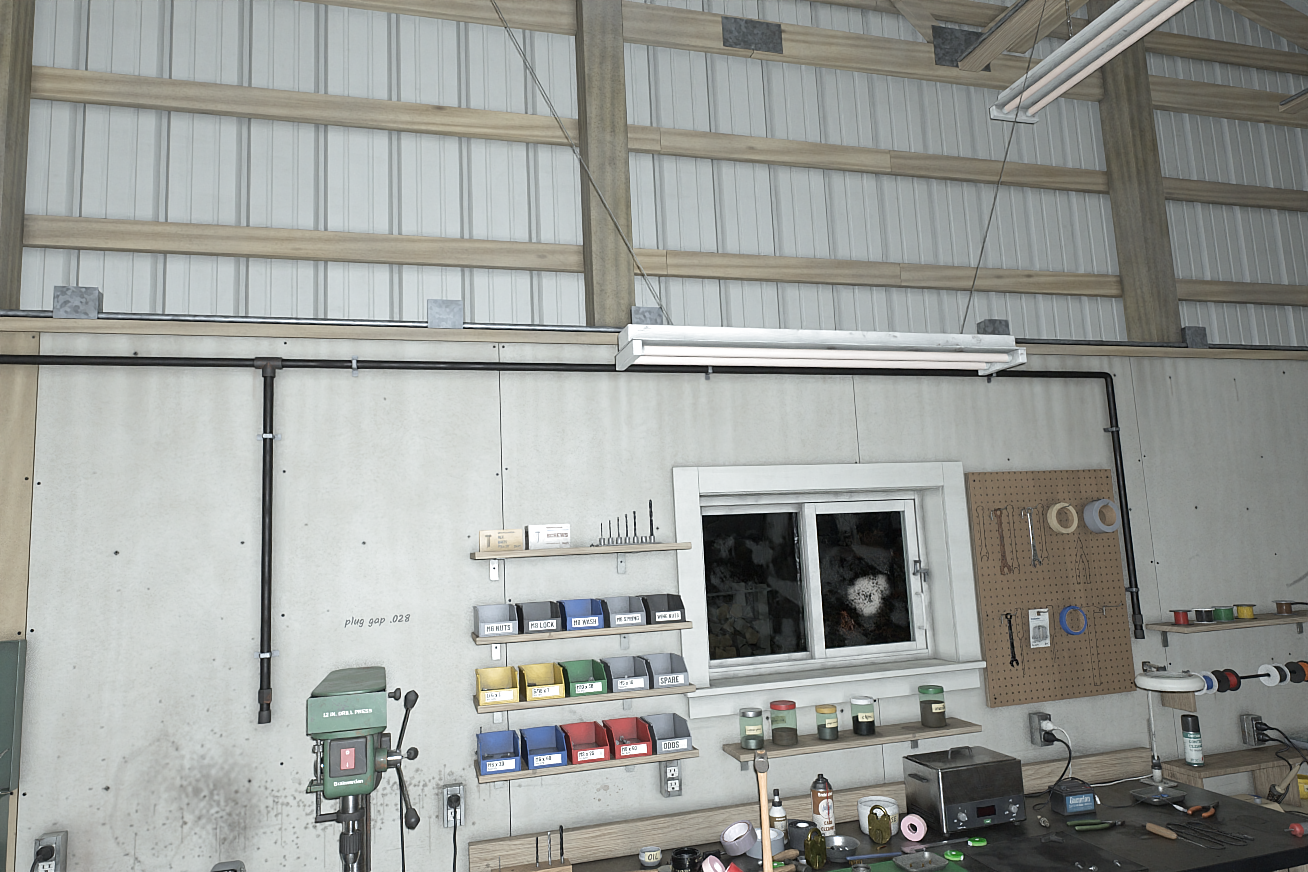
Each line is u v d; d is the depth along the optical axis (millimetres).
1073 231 3521
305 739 2275
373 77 2767
